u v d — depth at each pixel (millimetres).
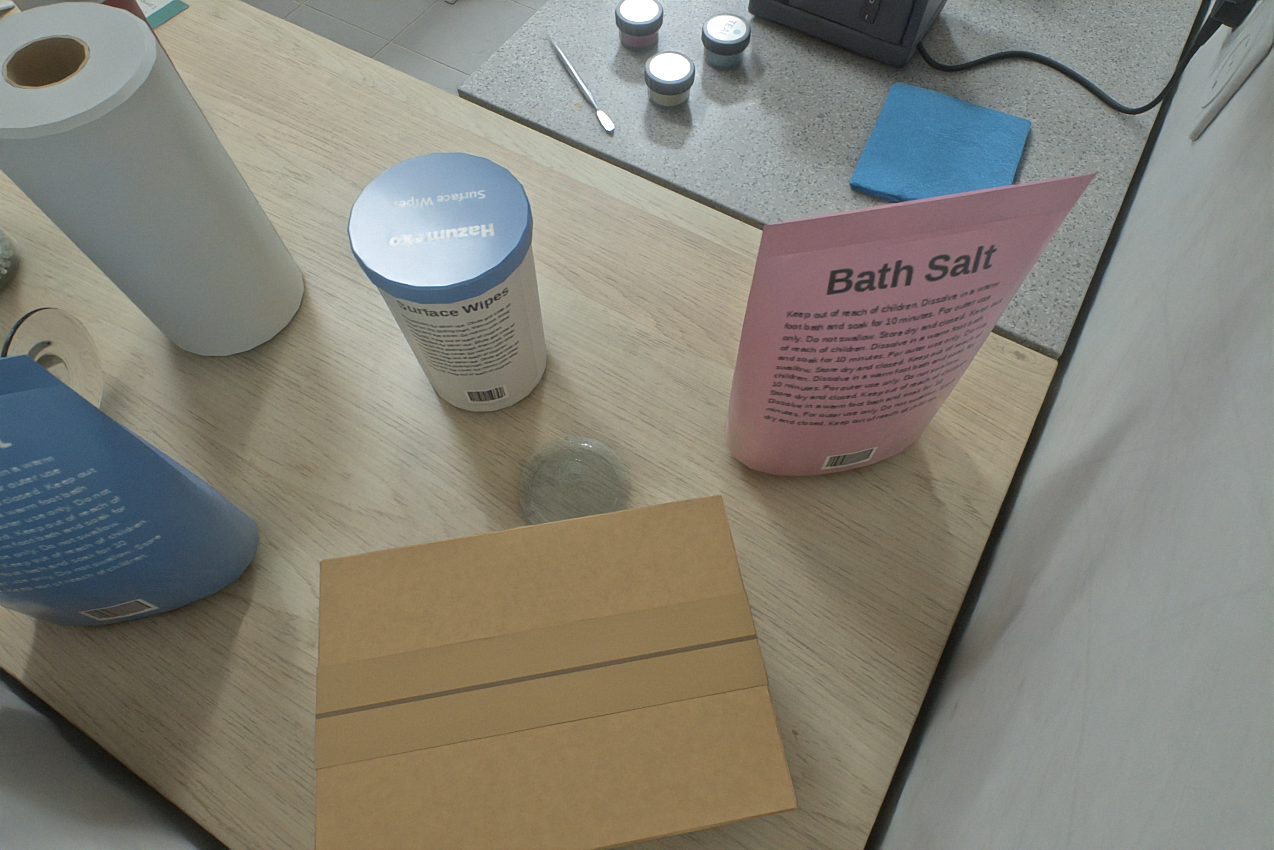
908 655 506
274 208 686
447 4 2243
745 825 460
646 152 720
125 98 427
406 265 444
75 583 438
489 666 376
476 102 761
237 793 467
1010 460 572
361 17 2214
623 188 699
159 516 428
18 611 482
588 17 812
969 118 726
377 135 729
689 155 718
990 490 561
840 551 539
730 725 364
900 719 488
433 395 597
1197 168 560
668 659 378
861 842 455
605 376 606
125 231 481
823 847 454
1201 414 346
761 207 688
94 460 378
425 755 358
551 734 362
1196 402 358
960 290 410
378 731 362
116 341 620
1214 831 208
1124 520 368
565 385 602
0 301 638
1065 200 382
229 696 493
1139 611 309
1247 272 377
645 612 389
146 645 508
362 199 468
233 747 479
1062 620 378
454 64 2121
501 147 722
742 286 647
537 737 362
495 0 2252
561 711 367
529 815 346
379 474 566
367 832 343
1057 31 804
